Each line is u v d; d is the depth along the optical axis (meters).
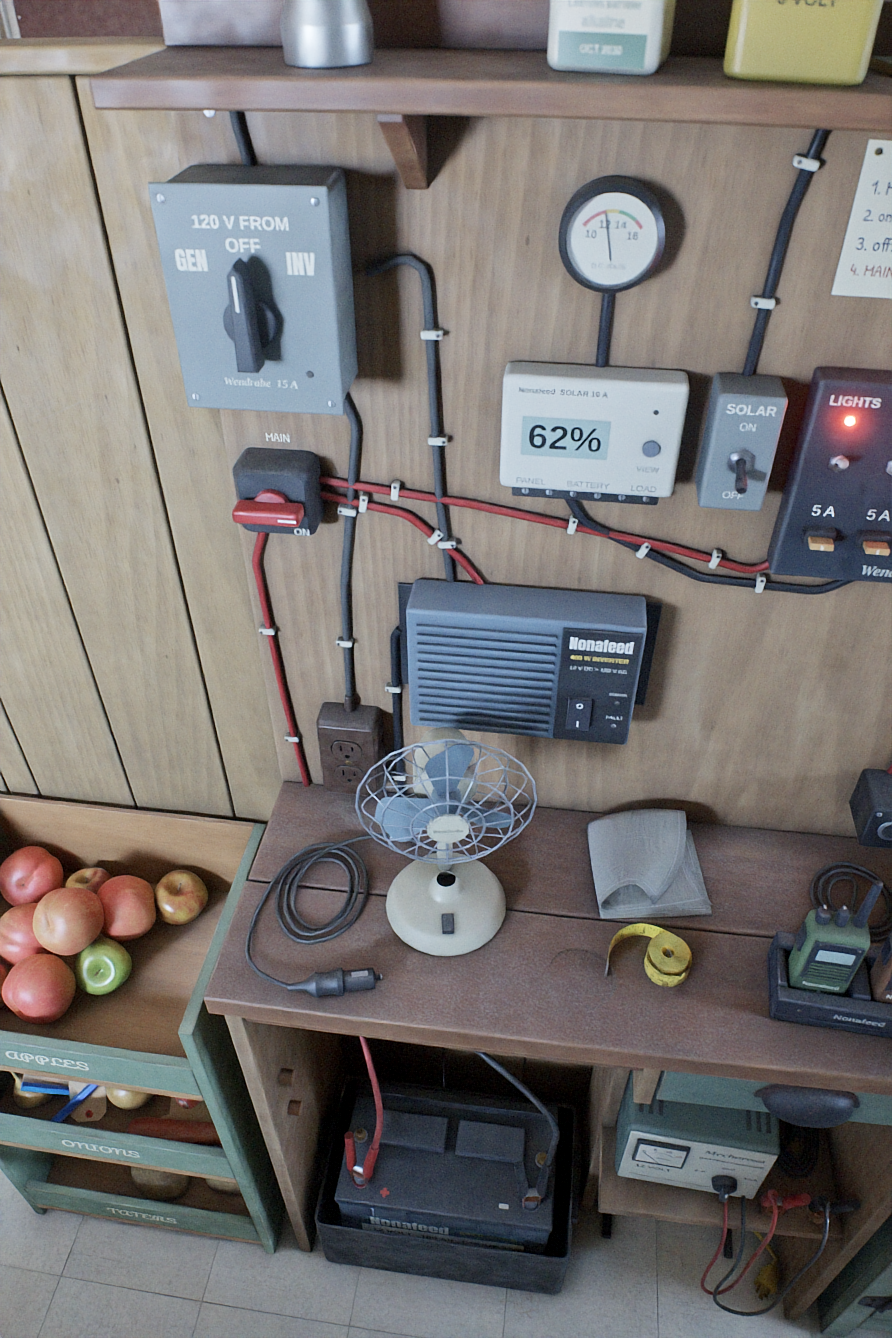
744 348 0.720
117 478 0.898
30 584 1.001
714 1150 1.117
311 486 0.819
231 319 0.655
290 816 1.079
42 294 0.786
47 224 0.747
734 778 1.021
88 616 1.020
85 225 0.744
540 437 0.754
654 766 1.026
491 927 0.951
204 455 0.869
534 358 0.748
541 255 0.695
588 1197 1.447
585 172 0.654
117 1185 1.462
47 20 3.587
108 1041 1.128
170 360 0.811
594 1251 1.436
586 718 0.903
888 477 0.740
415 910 0.953
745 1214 1.188
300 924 0.968
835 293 0.683
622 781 1.047
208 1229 1.398
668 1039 0.871
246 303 0.647
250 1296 1.388
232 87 0.540
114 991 1.180
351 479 0.833
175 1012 1.158
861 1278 1.220
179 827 1.216
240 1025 0.971
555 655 0.871
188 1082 1.058
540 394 0.731
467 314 0.732
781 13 0.502
